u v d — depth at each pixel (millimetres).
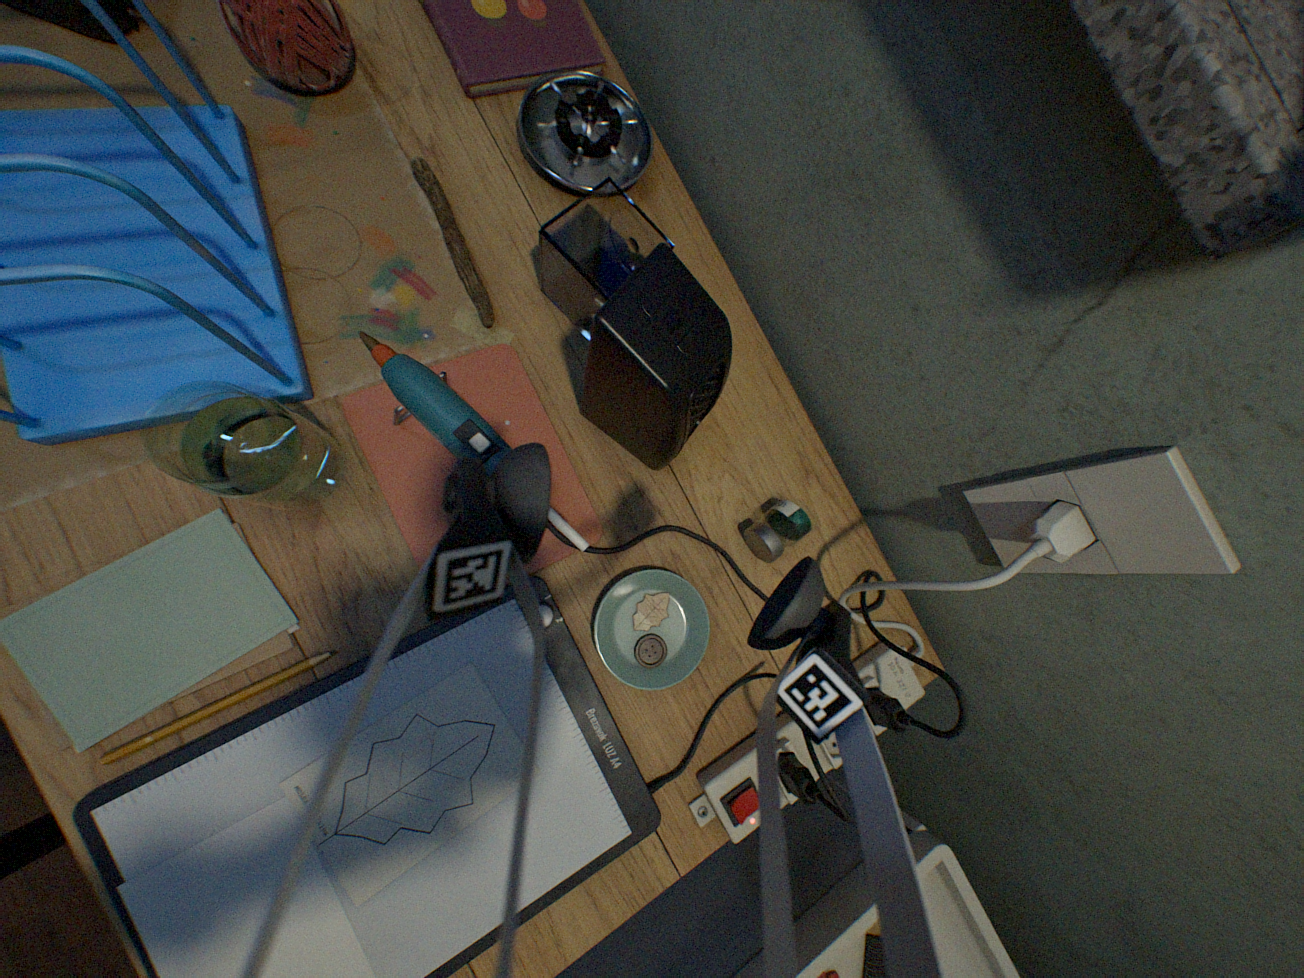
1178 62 162
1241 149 159
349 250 372
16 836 487
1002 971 370
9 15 339
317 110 381
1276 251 180
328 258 368
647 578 382
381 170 387
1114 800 367
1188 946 371
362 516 350
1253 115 158
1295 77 167
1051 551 278
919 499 398
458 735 337
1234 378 205
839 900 369
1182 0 157
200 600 318
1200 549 237
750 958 365
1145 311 220
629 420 342
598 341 268
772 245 410
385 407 361
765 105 349
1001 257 261
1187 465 233
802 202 361
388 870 317
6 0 331
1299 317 182
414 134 398
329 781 67
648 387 278
